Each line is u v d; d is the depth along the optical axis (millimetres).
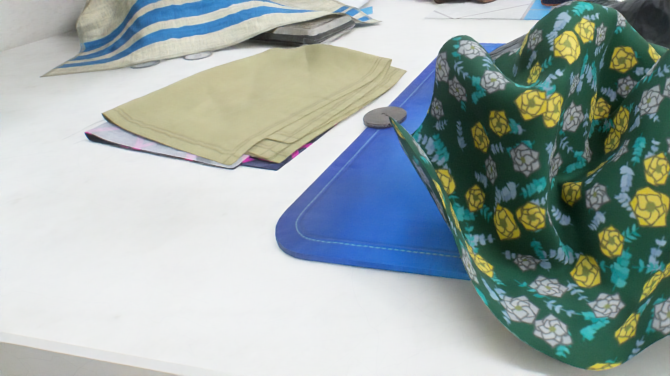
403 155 304
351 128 349
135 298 211
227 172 302
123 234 251
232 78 418
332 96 380
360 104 375
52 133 362
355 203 261
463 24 581
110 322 200
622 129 235
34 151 337
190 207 270
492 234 215
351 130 346
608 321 182
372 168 292
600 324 182
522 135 201
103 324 199
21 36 581
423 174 201
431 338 187
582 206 211
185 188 288
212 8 541
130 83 449
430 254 223
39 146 344
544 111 200
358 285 213
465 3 670
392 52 498
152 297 212
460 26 574
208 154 315
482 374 172
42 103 415
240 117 352
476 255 209
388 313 198
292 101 374
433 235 235
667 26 373
